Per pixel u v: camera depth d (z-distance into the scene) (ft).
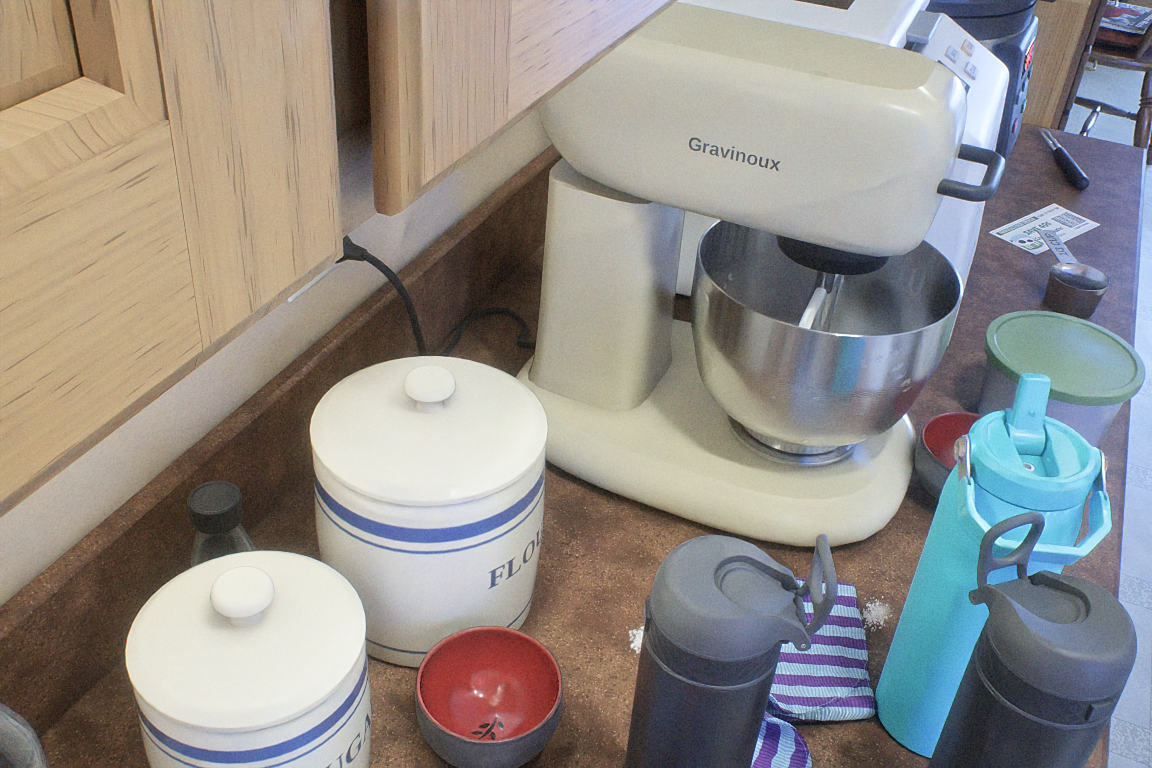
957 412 3.133
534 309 3.766
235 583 1.962
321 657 1.964
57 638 2.263
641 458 2.986
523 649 2.406
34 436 0.630
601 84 2.643
